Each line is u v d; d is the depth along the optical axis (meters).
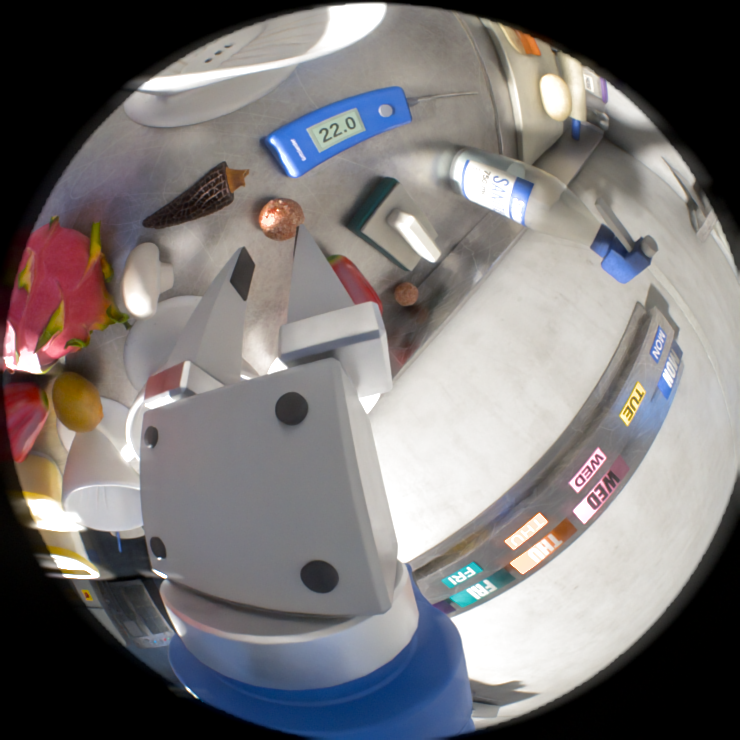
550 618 0.155
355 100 0.076
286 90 0.055
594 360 0.235
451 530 0.281
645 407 0.163
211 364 0.069
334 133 0.094
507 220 0.290
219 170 0.071
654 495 0.136
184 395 0.054
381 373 0.068
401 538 0.307
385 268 0.262
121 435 0.127
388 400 0.352
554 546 0.191
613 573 0.129
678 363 0.134
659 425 0.159
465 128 0.147
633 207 0.178
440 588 0.235
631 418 0.173
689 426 0.114
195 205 0.077
